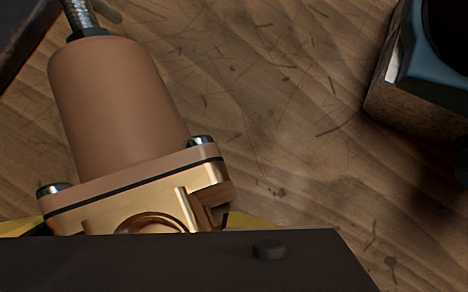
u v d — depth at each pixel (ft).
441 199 0.694
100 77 0.422
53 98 0.579
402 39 0.520
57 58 0.425
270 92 0.639
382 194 0.673
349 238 0.661
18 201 0.568
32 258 0.216
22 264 0.208
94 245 0.239
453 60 0.481
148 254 0.228
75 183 0.583
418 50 0.483
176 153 0.406
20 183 0.569
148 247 0.239
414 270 0.683
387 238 0.674
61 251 0.228
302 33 0.651
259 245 0.231
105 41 0.431
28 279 0.192
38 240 0.243
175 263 0.217
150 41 0.605
